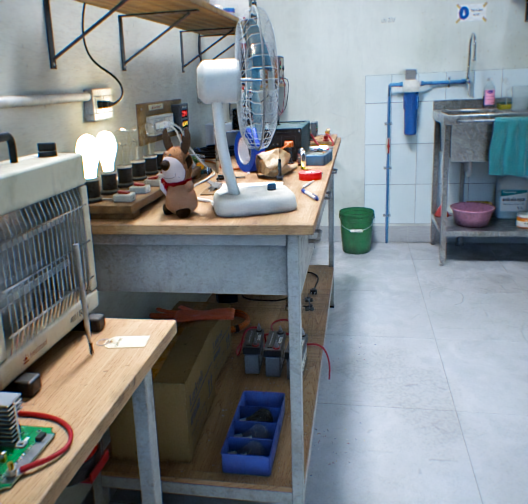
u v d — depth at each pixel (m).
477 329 2.695
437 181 3.948
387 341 2.618
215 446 1.549
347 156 4.082
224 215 1.272
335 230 4.222
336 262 3.777
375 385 2.251
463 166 3.884
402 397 2.158
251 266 1.295
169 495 1.701
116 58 1.712
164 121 1.989
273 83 1.279
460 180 3.917
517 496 1.629
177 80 2.286
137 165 1.609
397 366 2.389
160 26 2.088
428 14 3.769
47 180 0.808
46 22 1.323
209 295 2.800
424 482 1.703
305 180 1.684
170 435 1.471
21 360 0.749
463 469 1.751
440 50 3.806
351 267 3.663
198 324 1.893
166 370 1.502
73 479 1.206
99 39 1.600
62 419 0.675
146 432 0.941
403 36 3.829
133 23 1.839
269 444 1.480
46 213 0.915
